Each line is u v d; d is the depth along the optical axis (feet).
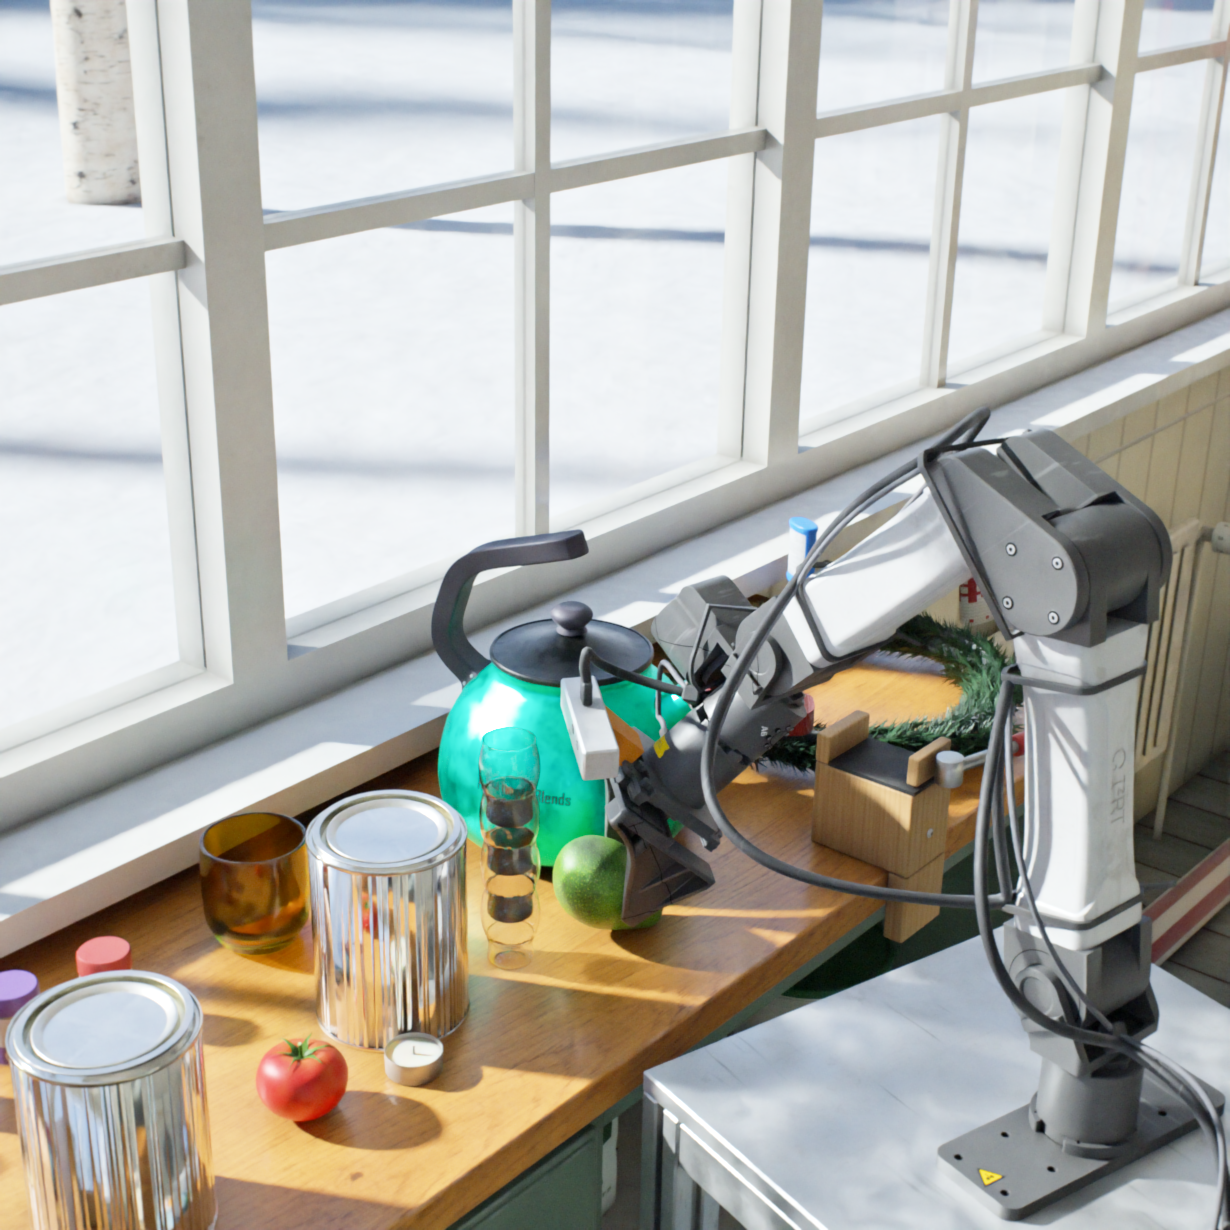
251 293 5.000
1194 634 10.732
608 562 6.514
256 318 5.036
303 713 5.498
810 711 5.432
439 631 5.177
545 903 4.913
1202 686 11.060
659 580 6.476
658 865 4.566
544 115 5.787
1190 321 9.808
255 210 4.937
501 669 4.966
